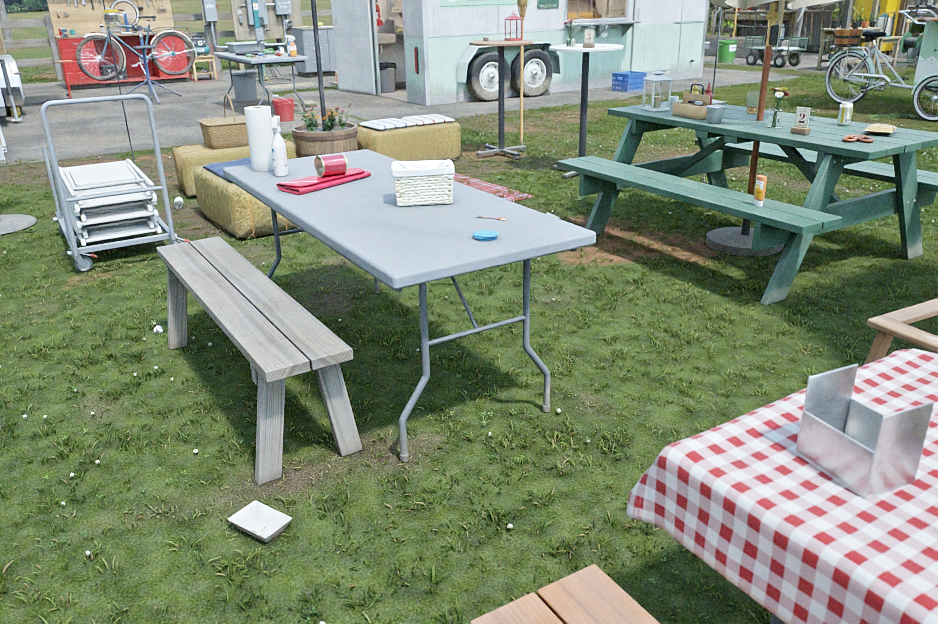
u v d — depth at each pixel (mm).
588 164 4806
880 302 3855
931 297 3901
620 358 3335
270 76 14706
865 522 1152
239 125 6147
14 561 2209
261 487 2516
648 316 3752
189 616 1999
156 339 3621
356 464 2627
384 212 2833
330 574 2133
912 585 1024
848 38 9734
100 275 4475
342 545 2244
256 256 4740
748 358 3309
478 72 10779
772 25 4231
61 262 4658
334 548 2224
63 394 3137
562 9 11440
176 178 6821
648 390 3065
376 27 11651
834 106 9952
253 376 2450
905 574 1046
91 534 2313
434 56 10602
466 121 9380
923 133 3961
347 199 3023
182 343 3531
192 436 2817
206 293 2911
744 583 1241
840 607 1090
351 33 11990
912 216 4306
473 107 10543
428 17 10369
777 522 1157
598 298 3983
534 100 11073
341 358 2421
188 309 3960
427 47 10497
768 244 3763
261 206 5033
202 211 5582
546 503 2386
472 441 2741
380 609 2008
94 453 2725
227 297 2868
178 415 2960
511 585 2079
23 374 3312
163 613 2011
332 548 2232
